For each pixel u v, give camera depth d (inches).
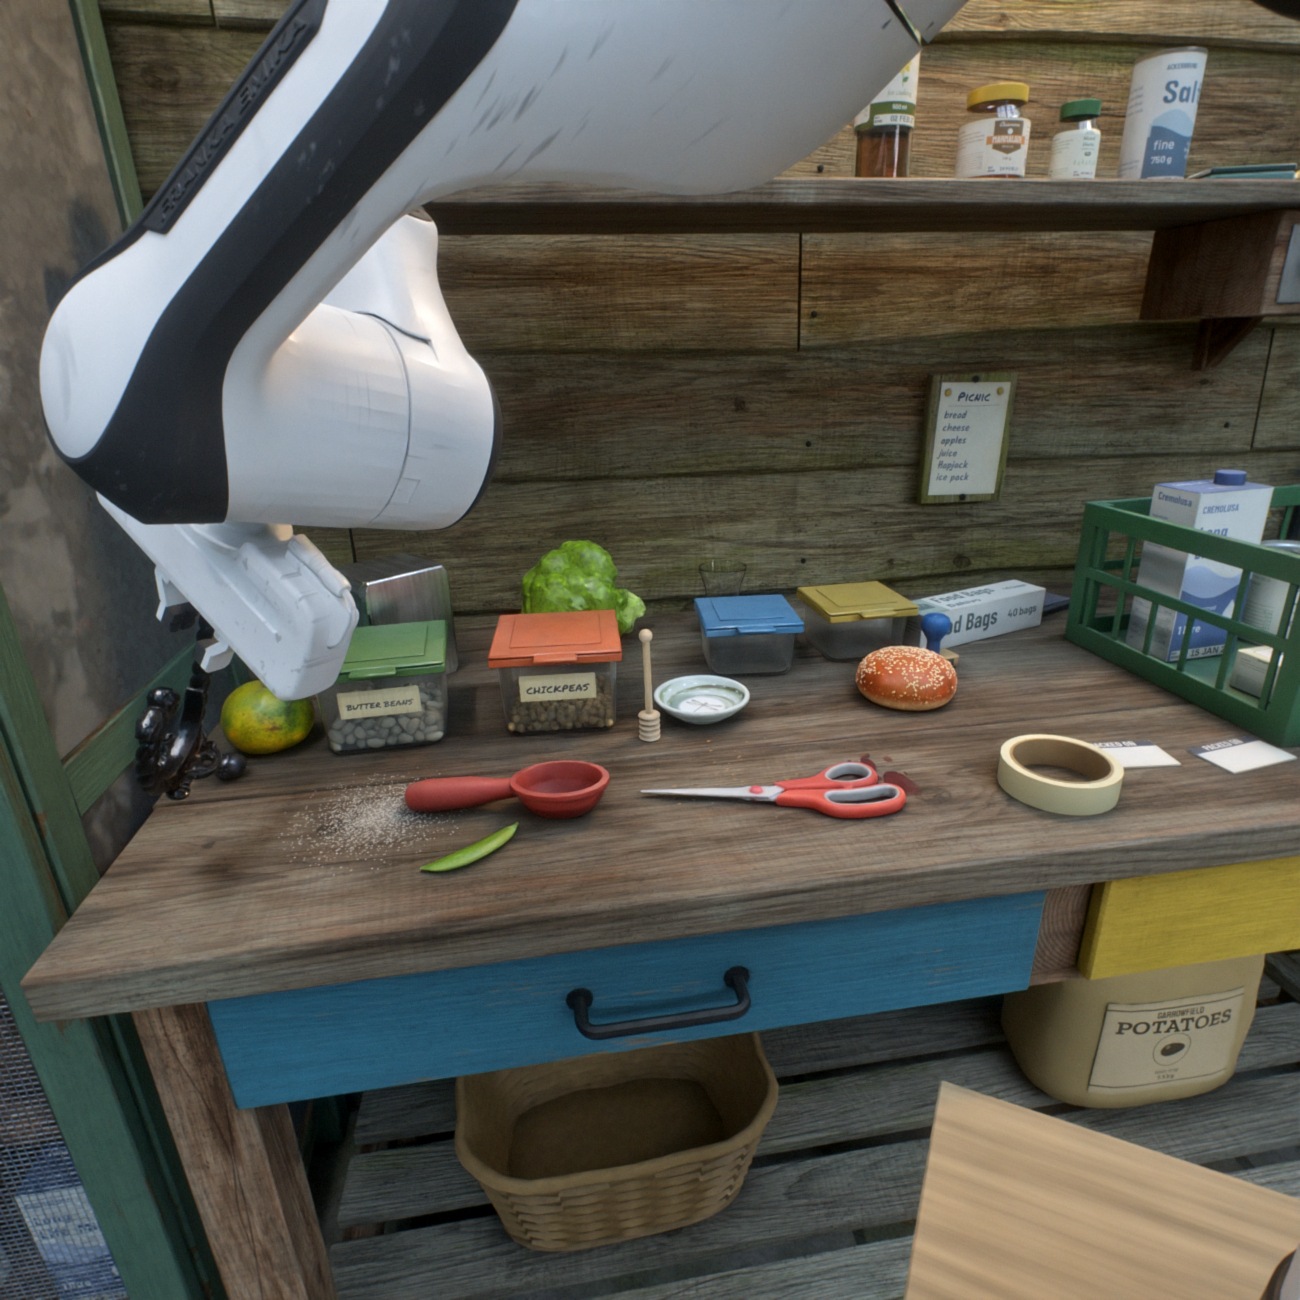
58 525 26.73
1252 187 33.13
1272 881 26.56
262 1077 22.73
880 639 39.88
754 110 9.16
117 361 10.60
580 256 38.69
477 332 38.96
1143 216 35.98
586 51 8.38
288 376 11.83
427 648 30.08
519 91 8.55
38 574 25.43
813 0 8.23
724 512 44.39
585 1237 36.22
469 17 8.01
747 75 8.77
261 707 28.96
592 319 39.62
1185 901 26.23
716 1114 42.45
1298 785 26.27
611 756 29.25
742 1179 38.55
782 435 43.24
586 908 21.40
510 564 43.36
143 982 19.90
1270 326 45.62
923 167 39.60
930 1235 19.02
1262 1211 19.35
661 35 8.36
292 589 17.99
